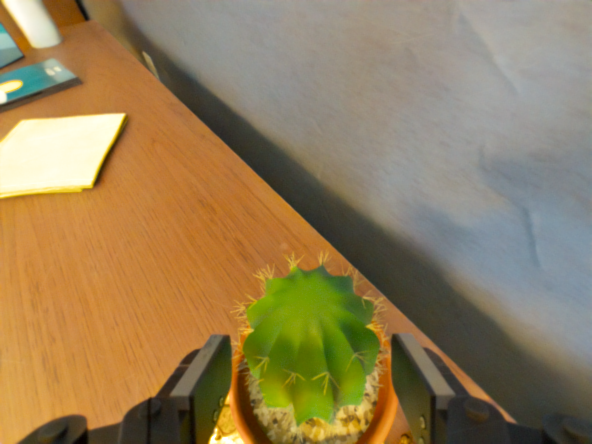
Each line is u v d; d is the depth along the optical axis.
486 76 0.225
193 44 0.662
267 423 0.156
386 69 0.292
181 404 0.080
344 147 0.409
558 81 0.192
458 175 0.287
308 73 0.391
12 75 0.566
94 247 0.315
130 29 1.071
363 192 0.426
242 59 0.516
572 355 0.286
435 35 0.239
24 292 0.283
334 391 0.094
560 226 0.236
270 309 0.096
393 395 0.149
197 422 0.081
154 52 0.964
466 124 0.255
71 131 0.442
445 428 0.073
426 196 0.334
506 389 0.391
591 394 0.290
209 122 0.863
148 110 0.492
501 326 0.341
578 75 0.183
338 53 0.332
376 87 0.313
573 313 0.264
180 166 0.396
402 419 0.209
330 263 0.292
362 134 0.367
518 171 0.240
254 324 0.106
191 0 0.560
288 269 0.289
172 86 0.998
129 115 0.484
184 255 0.304
